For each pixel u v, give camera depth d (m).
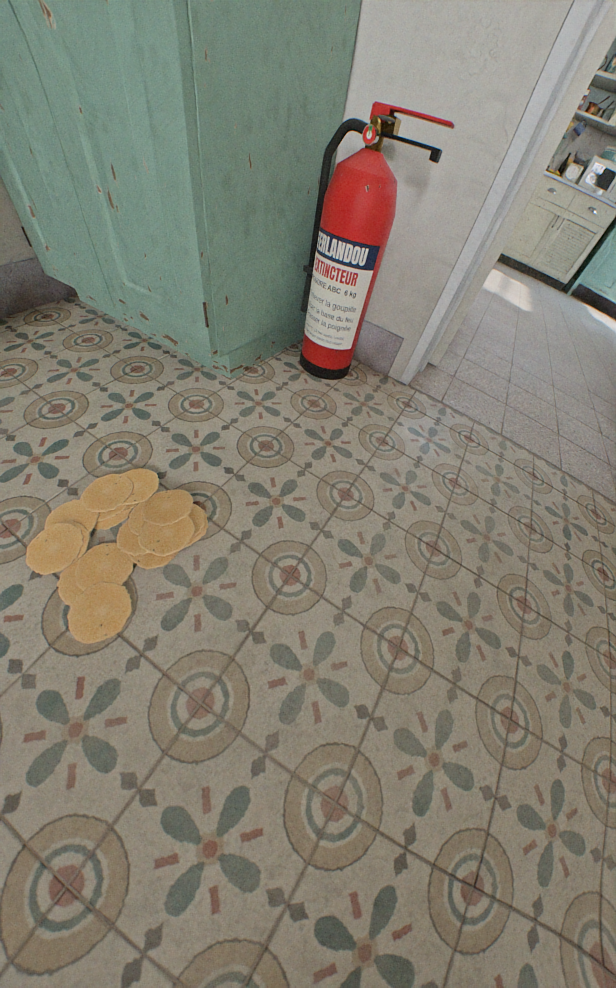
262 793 0.276
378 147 0.404
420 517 0.532
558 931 0.229
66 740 0.267
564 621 0.461
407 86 0.391
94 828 0.232
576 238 2.414
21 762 0.247
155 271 0.471
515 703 0.371
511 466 0.685
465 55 0.330
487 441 0.725
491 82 0.339
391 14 0.332
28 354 0.590
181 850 0.237
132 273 0.507
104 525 0.405
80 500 0.414
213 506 0.461
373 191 0.424
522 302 1.883
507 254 2.818
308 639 0.374
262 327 0.636
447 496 0.578
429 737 0.332
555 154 2.297
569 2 0.261
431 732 0.335
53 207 0.479
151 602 0.362
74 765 0.257
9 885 0.194
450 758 0.321
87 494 0.420
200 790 0.268
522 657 0.411
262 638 0.364
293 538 0.456
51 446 0.466
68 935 0.185
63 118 0.334
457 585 0.463
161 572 0.387
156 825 0.244
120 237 0.458
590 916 0.237
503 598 0.465
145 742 0.281
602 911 0.241
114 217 0.433
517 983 0.205
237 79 0.286
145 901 0.209
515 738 0.344
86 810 0.239
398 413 0.714
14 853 0.207
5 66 0.315
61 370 0.578
